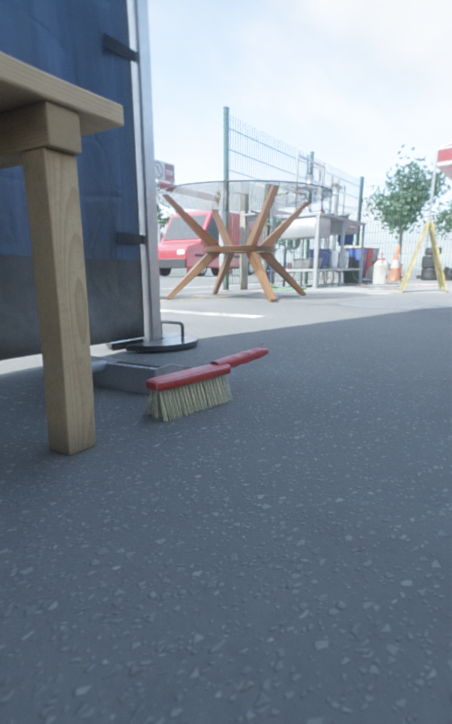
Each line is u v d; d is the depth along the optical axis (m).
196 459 0.519
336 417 0.667
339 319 1.981
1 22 0.910
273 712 0.232
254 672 0.252
